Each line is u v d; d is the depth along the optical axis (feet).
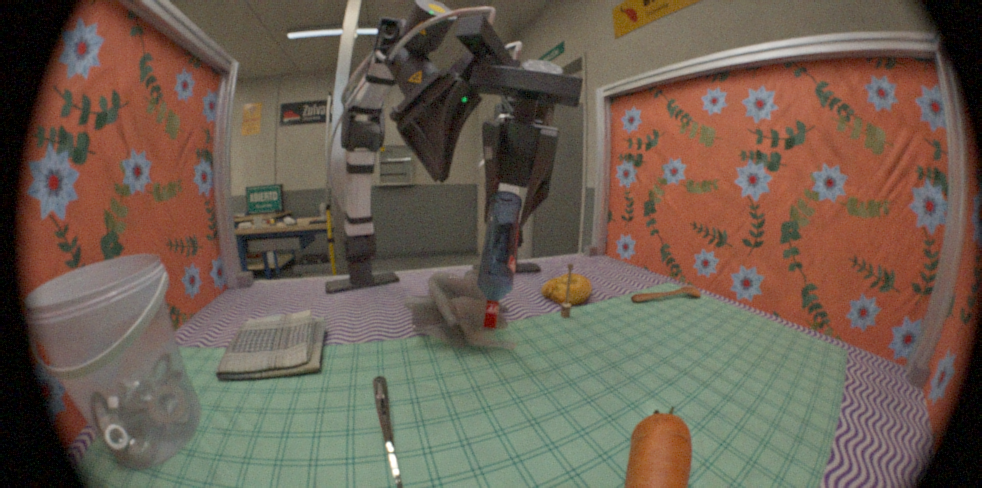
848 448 0.280
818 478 0.274
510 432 0.825
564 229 10.290
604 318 1.691
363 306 1.776
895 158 0.475
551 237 10.140
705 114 1.891
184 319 1.067
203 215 1.417
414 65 0.972
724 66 1.518
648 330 1.496
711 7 2.534
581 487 0.583
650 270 2.681
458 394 1.019
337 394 0.916
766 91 1.313
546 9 6.788
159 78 0.662
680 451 0.497
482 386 1.077
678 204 2.311
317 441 0.660
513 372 1.178
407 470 0.632
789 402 0.656
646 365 1.163
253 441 0.554
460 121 1.057
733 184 1.757
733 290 1.798
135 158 0.622
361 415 0.832
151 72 0.574
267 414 0.697
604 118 2.969
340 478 0.546
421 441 0.759
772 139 1.368
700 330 1.419
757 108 1.426
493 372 1.176
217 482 0.335
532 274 2.600
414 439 0.764
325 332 1.380
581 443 0.758
